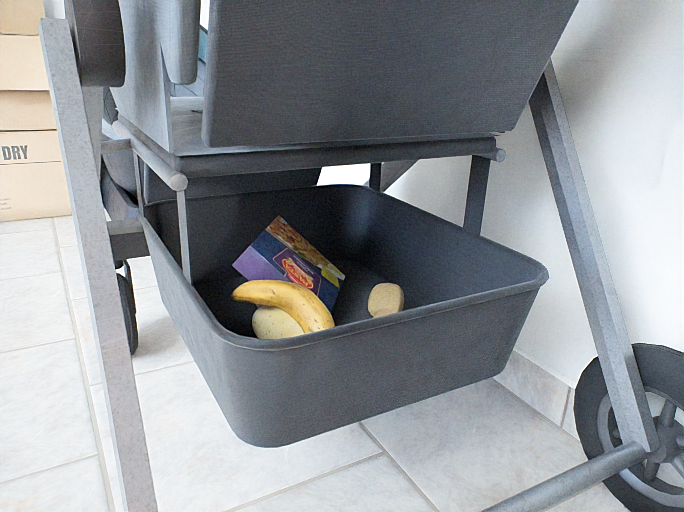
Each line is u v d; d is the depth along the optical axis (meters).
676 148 0.613
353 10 0.407
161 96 0.450
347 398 0.503
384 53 0.446
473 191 0.672
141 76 0.495
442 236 0.733
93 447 0.740
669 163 0.622
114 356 0.386
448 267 0.725
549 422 0.824
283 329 0.601
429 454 0.750
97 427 0.780
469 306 0.518
